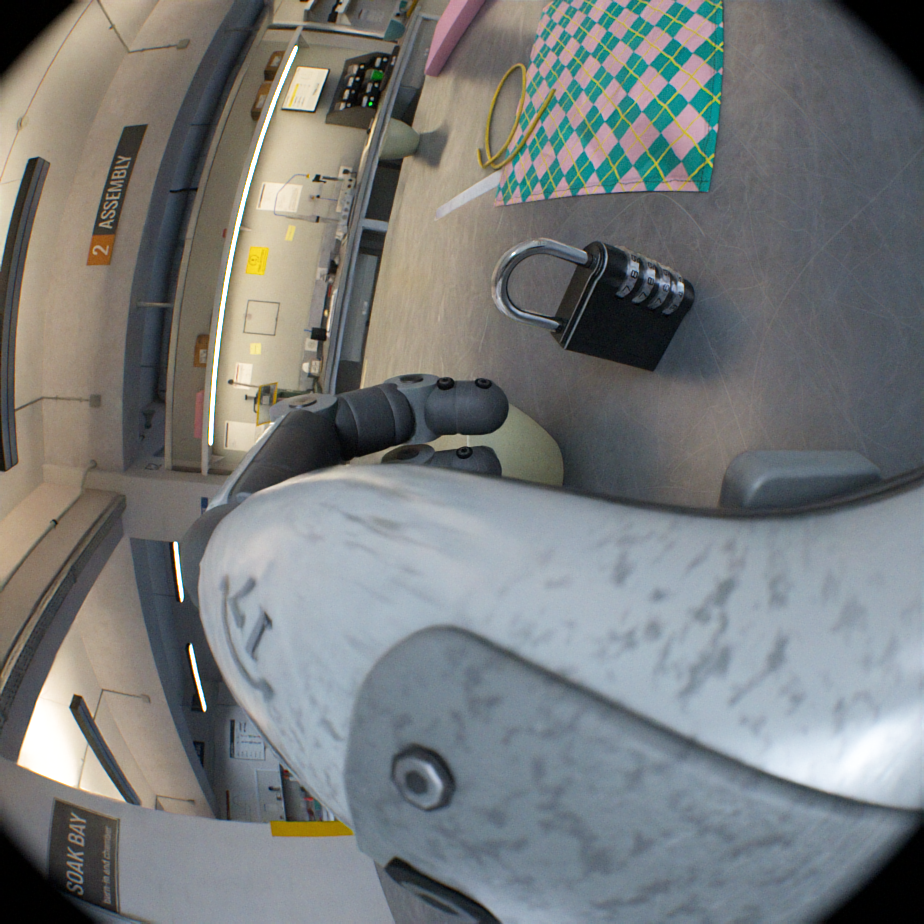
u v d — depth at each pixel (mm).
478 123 445
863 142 73
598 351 180
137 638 3004
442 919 341
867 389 95
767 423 135
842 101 74
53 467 2358
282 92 2292
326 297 2937
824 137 90
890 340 85
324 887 656
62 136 1396
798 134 101
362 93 2236
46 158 1345
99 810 571
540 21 294
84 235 2031
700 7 119
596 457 232
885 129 61
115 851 473
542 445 245
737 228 143
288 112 2374
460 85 539
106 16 902
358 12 2153
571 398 258
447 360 470
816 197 103
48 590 1439
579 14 230
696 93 147
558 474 253
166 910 384
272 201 2585
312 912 566
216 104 4269
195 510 2876
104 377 2417
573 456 252
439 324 508
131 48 1515
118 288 2278
